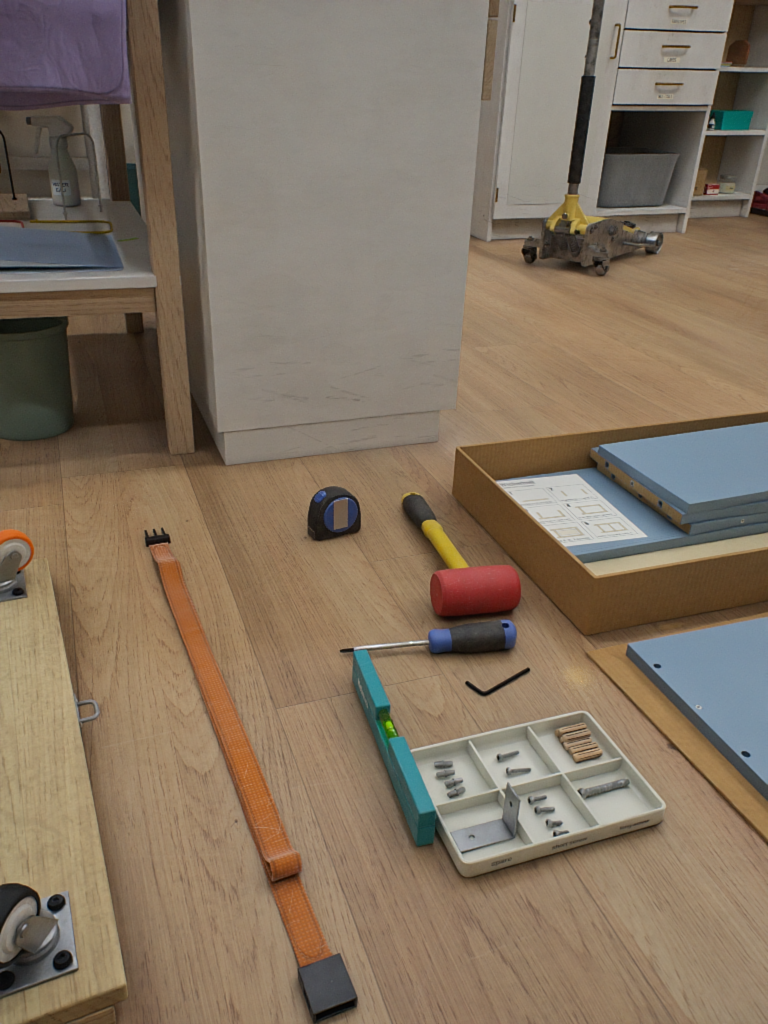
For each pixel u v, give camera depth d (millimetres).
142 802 770
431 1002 616
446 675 942
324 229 1285
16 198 1757
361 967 638
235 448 1401
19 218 1648
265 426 1399
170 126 1399
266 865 709
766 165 4221
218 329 1299
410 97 1242
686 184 3503
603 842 747
